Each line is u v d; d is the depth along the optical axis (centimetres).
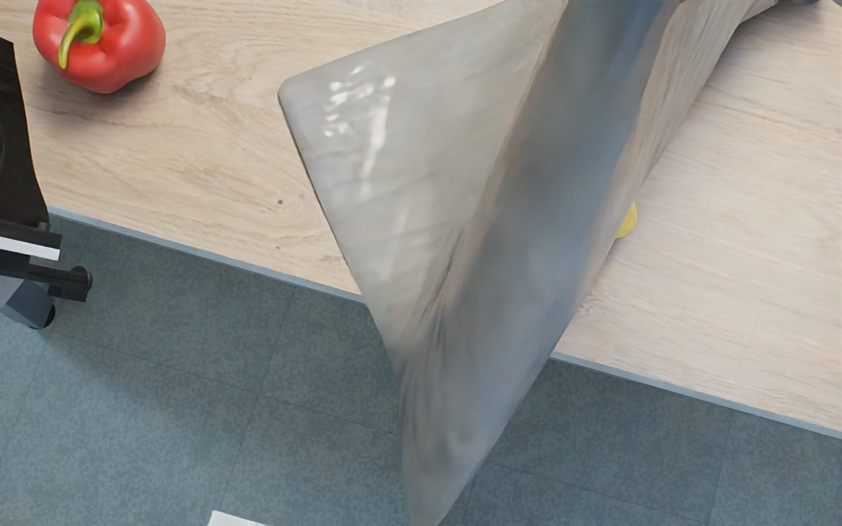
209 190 69.7
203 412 138.8
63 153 70.8
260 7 73.9
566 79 42.3
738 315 66.4
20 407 139.4
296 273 67.9
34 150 70.9
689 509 133.7
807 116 70.5
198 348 141.4
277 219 69.0
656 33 41.6
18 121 38.3
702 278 67.2
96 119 71.5
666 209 68.7
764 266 67.4
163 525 134.4
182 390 139.7
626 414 137.6
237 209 69.3
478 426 51.0
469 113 67.6
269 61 72.5
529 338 48.4
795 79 71.4
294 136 70.3
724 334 66.1
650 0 40.3
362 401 138.8
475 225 49.0
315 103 70.4
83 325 142.7
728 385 65.1
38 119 71.6
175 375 140.4
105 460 137.1
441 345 51.3
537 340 48.6
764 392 64.9
